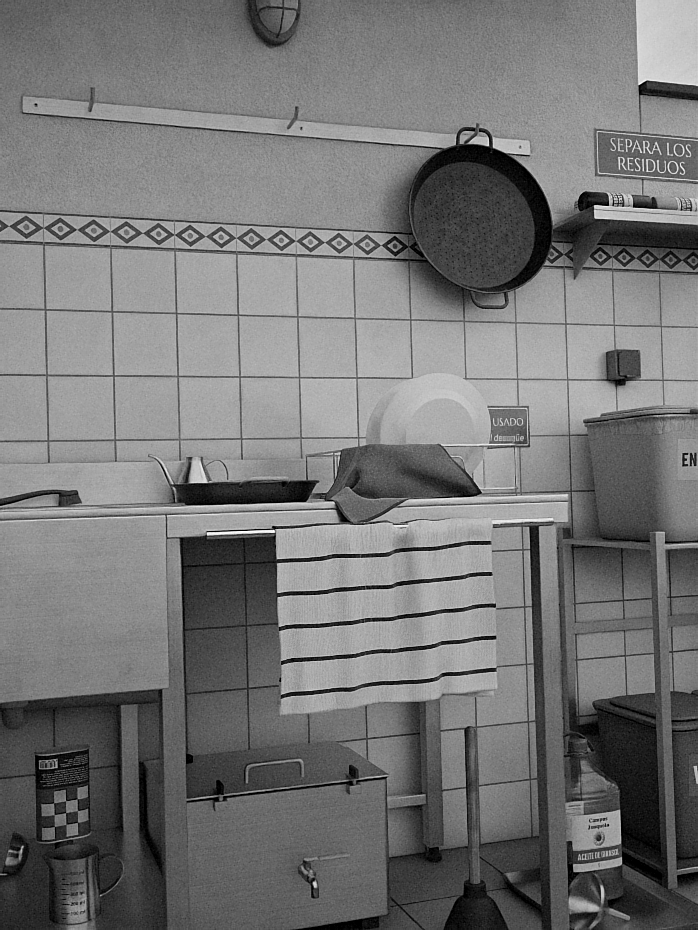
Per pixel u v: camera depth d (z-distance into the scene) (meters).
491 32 2.867
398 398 2.112
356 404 2.705
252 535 1.843
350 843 2.235
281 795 2.191
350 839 2.235
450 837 2.751
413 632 1.925
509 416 2.838
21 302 2.452
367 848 2.247
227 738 2.574
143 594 1.827
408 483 2.079
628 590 2.941
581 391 2.913
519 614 2.833
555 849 2.097
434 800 2.664
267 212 2.654
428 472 2.068
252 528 1.891
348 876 2.232
